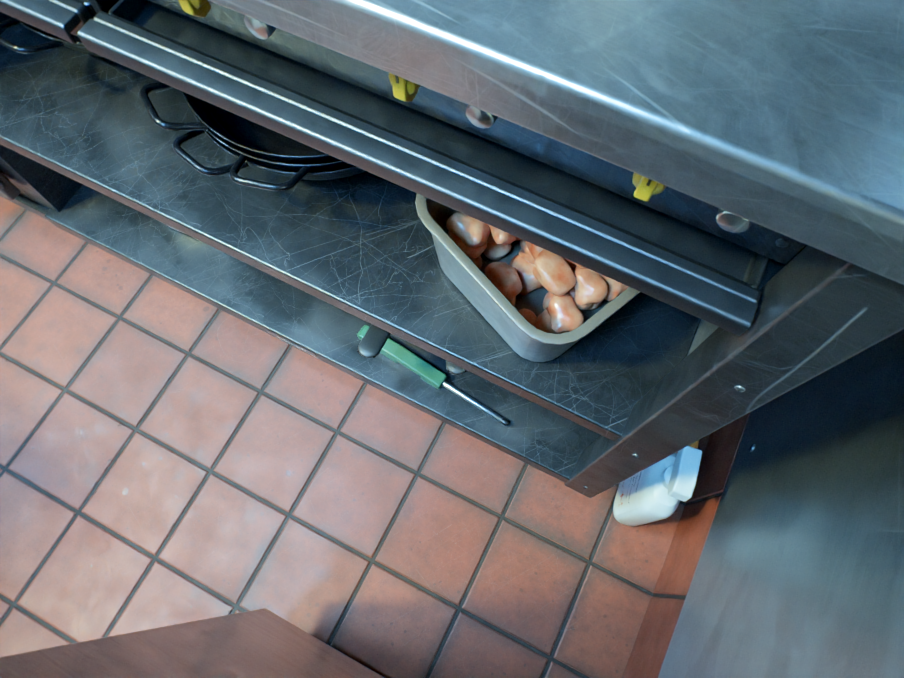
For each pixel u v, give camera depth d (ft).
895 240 0.769
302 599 3.320
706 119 0.787
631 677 3.060
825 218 0.792
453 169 1.313
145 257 3.375
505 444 3.023
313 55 1.319
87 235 3.423
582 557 3.415
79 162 2.512
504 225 1.293
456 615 3.304
